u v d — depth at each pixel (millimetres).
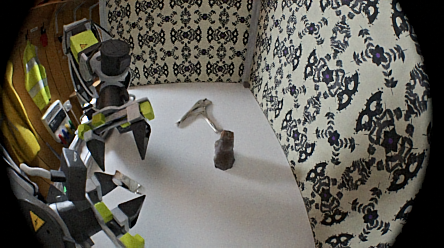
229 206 241
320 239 125
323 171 192
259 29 464
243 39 546
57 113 453
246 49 583
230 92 622
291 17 246
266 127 445
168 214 214
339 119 162
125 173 270
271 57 409
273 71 410
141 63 567
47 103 328
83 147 293
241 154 354
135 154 322
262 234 185
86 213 58
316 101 226
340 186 136
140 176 273
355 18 67
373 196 54
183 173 298
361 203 73
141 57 545
